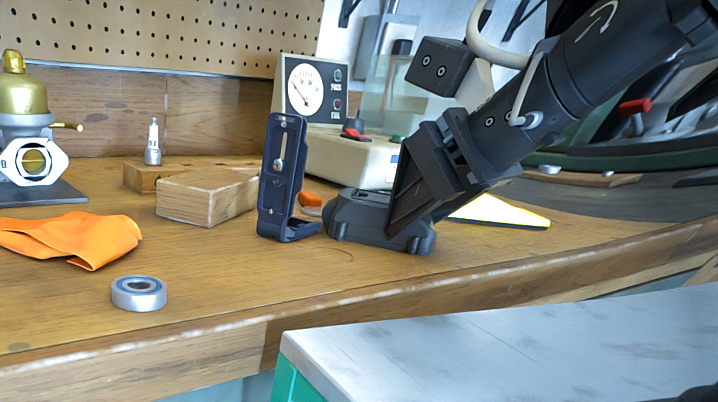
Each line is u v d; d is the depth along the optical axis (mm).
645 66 375
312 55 889
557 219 737
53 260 409
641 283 817
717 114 1455
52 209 534
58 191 579
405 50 952
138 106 802
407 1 998
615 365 335
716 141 1065
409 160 462
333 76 835
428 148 426
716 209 753
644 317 413
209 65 804
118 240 411
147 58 749
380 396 276
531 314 401
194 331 327
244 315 353
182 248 462
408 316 449
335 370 296
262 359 375
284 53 778
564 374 318
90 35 694
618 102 1287
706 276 905
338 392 283
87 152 800
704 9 353
